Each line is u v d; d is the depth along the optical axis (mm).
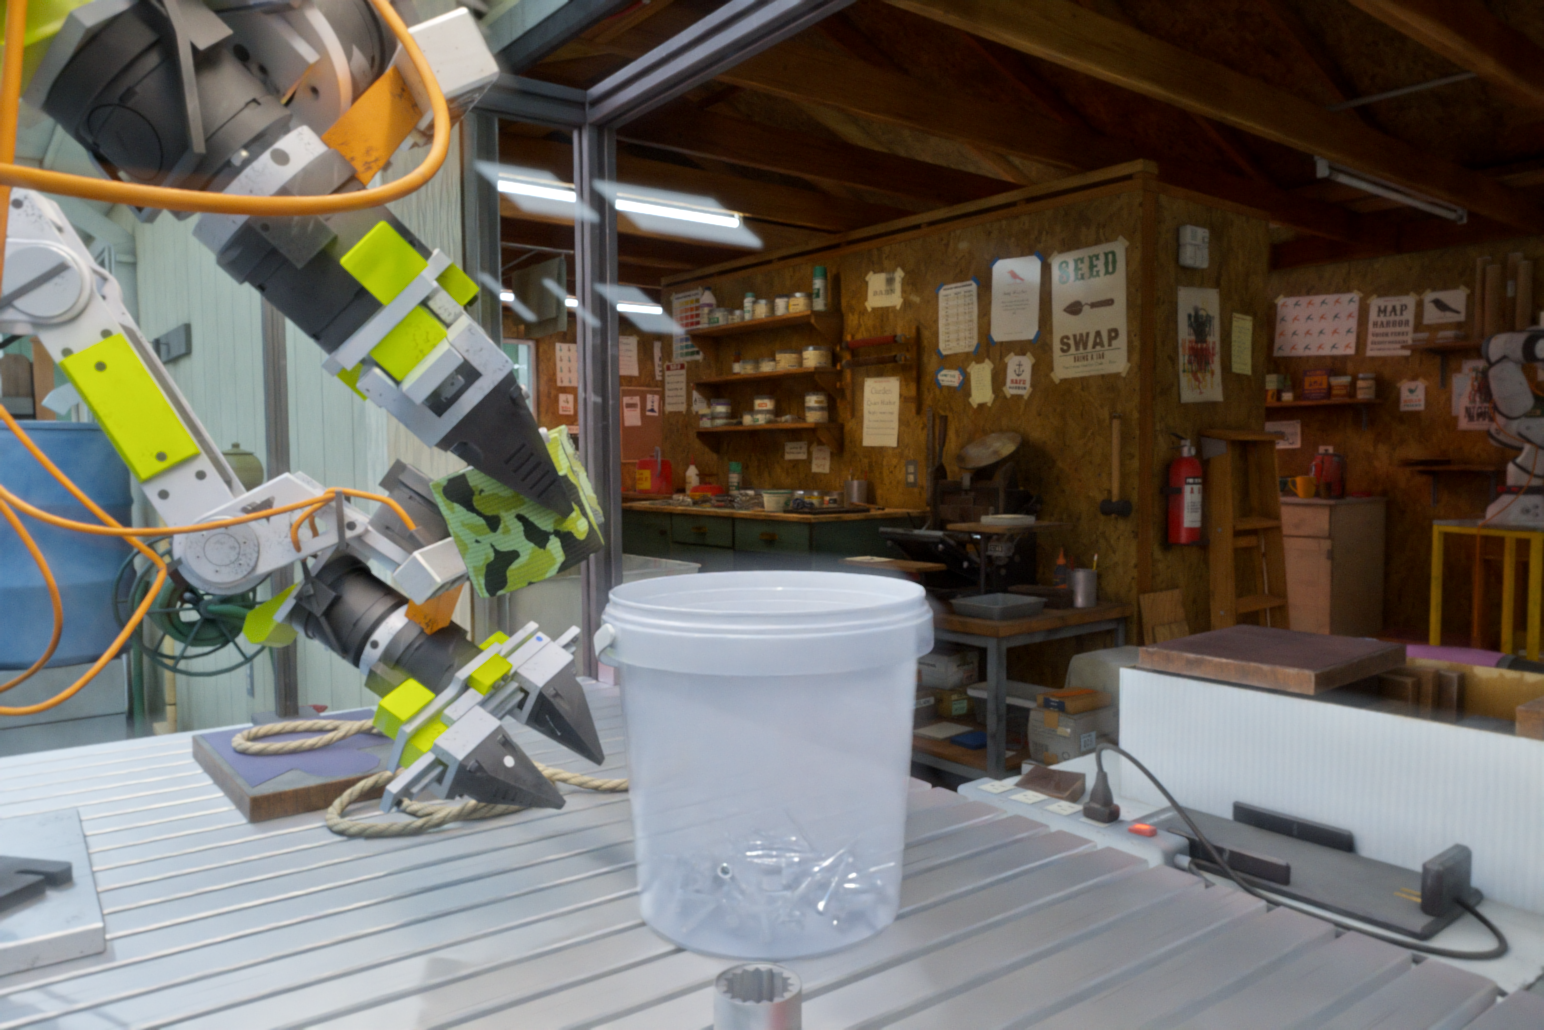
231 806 875
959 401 4182
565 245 5138
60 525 538
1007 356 3984
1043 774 1237
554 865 745
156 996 567
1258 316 4029
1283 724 1072
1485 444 5024
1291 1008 548
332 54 407
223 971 599
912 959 616
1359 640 1212
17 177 206
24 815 862
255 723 1123
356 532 687
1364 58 4590
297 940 632
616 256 1341
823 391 4812
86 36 342
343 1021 541
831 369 4654
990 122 3365
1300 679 1052
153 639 4145
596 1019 545
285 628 722
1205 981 576
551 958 607
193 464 662
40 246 622
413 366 364
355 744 974
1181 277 3693
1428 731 968
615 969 599
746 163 3551
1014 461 3982
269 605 710
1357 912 895
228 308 2890
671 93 1201
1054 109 5409
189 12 356
